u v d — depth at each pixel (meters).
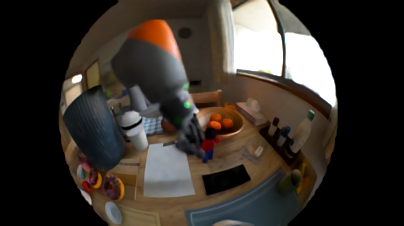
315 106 0.124
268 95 0.496
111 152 0.186
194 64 1.756
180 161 0.286
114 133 0.225
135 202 0.123
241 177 0.207
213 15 0.541
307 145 0.181
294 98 0.282
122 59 0.089
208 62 1.468
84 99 0.082
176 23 1.112
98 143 0.137
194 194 0.183
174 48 0.129
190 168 0.263
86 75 0.748
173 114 0.160
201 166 0.269
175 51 0.133
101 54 0.761
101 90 0.166
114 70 0.093
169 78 0.131
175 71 0.136
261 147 0.291
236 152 0.306
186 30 1.255
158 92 0.133
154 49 0.102
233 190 0.181
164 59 0.118
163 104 0.157
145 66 0.109
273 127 0.309
